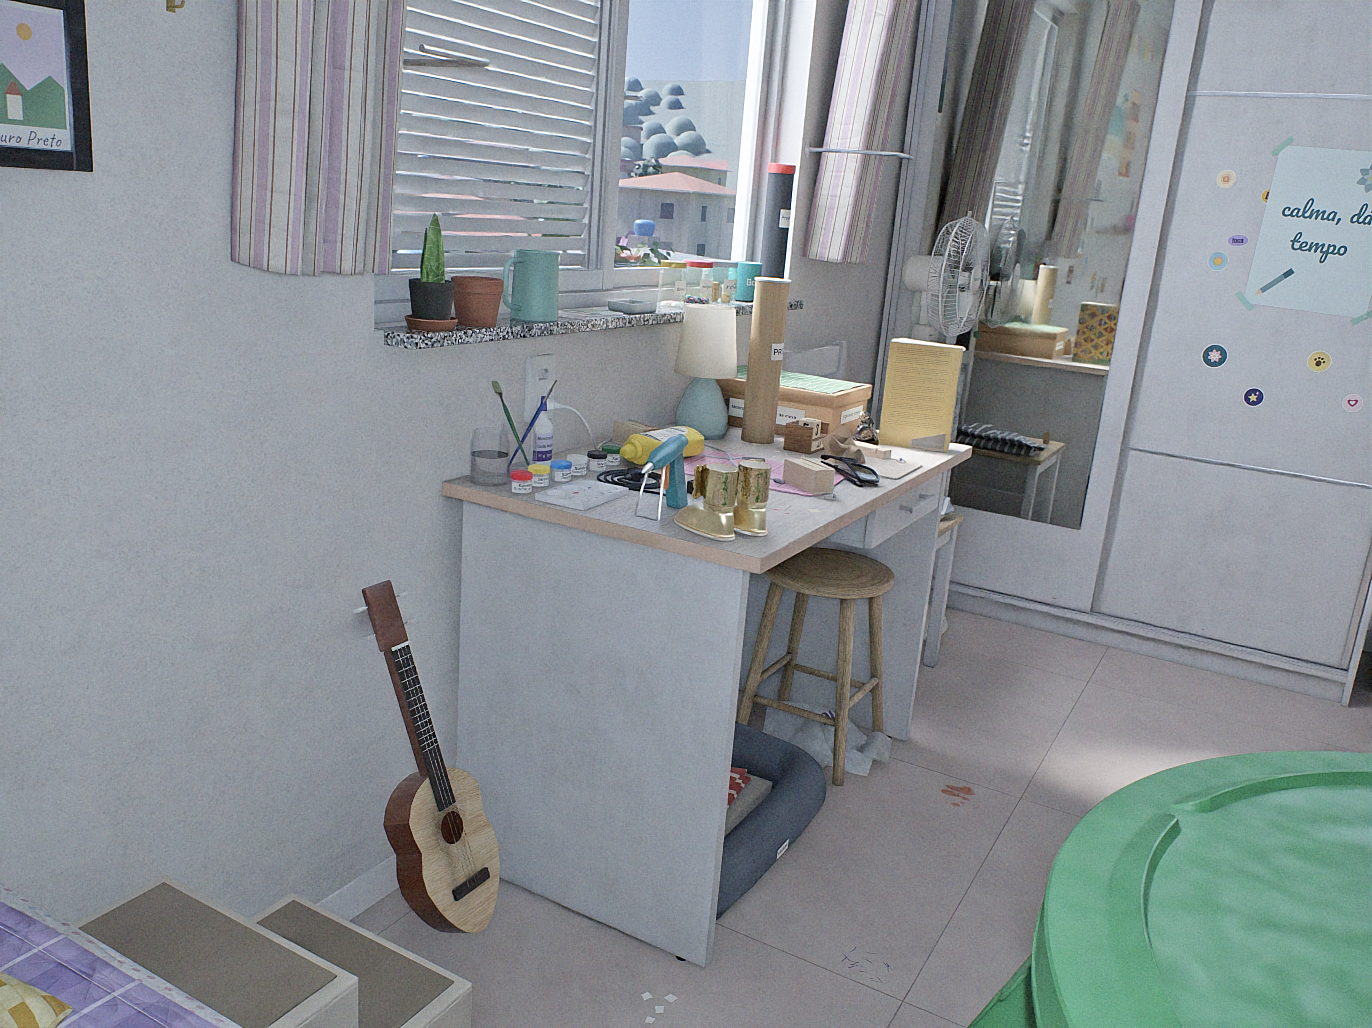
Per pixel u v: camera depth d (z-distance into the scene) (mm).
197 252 1408
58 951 1048
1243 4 2976
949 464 2405
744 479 1706
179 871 1577
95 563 1370
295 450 1609
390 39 1445
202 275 1420
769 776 2370
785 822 2164
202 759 1573
